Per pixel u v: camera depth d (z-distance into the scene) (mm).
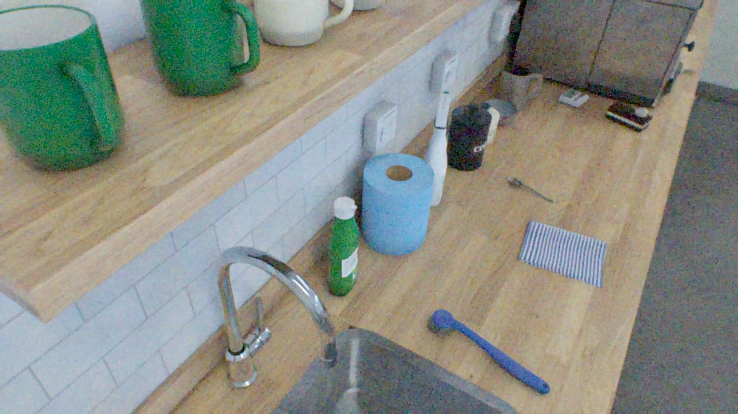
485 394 913
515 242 1216
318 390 962
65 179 380
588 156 1503
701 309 2240
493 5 1586
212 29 438
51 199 362
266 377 927
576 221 1281
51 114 350
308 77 517
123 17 552
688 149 3217
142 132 431
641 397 1910
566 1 1681
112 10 538
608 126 1637
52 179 379
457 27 1391
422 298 1078
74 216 349
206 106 467
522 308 1066
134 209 357
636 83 1703
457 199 1332
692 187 2915
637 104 1755
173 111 458
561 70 1809
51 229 339
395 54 594
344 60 550
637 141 1575
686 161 3114
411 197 1066
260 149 439
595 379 945
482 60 1697
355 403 1085
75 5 503
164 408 853
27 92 336
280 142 460
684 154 3172
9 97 338
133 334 735
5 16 369
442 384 940
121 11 547
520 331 1021
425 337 1003
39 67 330
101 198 364
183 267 775
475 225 1257
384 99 1163
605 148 1539
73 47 338
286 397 897
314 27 559
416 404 1027
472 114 1361
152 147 415
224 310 793
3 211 351
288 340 988
